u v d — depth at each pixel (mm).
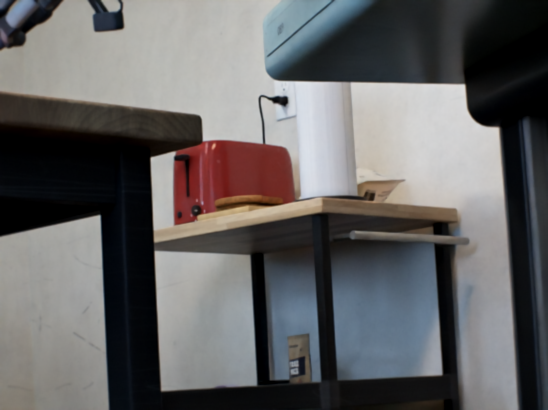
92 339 3865
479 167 2919
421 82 1765
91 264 3885
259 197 2872
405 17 1452
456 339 2939
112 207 1211
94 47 3932
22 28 1398
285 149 3182
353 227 2910
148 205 1220
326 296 2654
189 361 3560
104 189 1199
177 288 3609
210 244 3082
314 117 2759
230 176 3047
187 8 3642
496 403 2852
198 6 3610
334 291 3205
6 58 4153
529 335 1641
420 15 1446
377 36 1525
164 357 3633
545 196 1636
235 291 3448
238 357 3427
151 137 1192
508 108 1626
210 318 3510
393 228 2966
